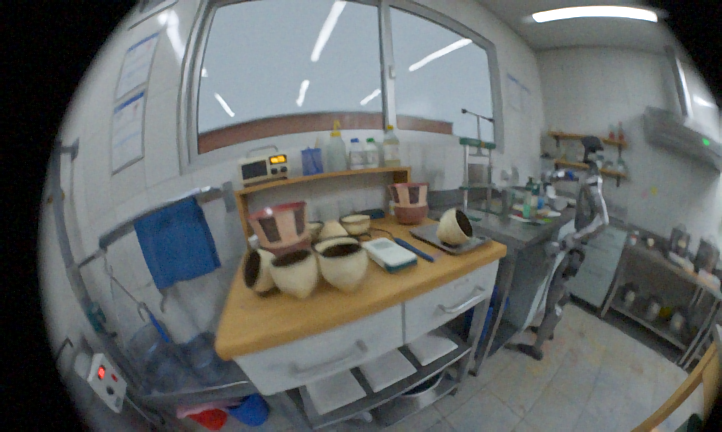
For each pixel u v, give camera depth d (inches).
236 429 23.52
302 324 11.61
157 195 16.43
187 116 16.52
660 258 22.01
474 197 50.19
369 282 16.02
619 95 26.22
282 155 23.82
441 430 28.18
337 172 27.20
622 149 35.58
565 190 64.69
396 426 29.81
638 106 20.95
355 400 20.92
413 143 37.15
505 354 42.78
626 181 38.37
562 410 24.33
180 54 8.60
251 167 22.06
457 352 27.22
